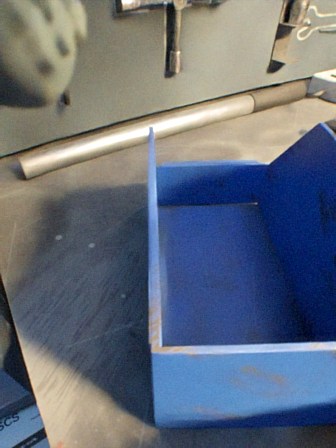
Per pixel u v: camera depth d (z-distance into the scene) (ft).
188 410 0.389
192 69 1.229
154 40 1.075
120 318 0.648
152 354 0.243
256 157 1.065
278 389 0.316
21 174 1.082
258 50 1.306
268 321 0.604
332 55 1.531
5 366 0.761
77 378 0.565
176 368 0.266
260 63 1.361
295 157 0.609
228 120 1.292
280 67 1.431
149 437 0.491
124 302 0.675
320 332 0.535
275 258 0.715
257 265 0.704
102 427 0.505
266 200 0.785
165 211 0.857
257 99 1.266
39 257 0.786
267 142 1.139
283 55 1.378
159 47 1.102
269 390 0.319
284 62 1.315
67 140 1.246
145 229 0.833
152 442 0.485
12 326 0.685
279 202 0.702
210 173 0.784
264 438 0.478
